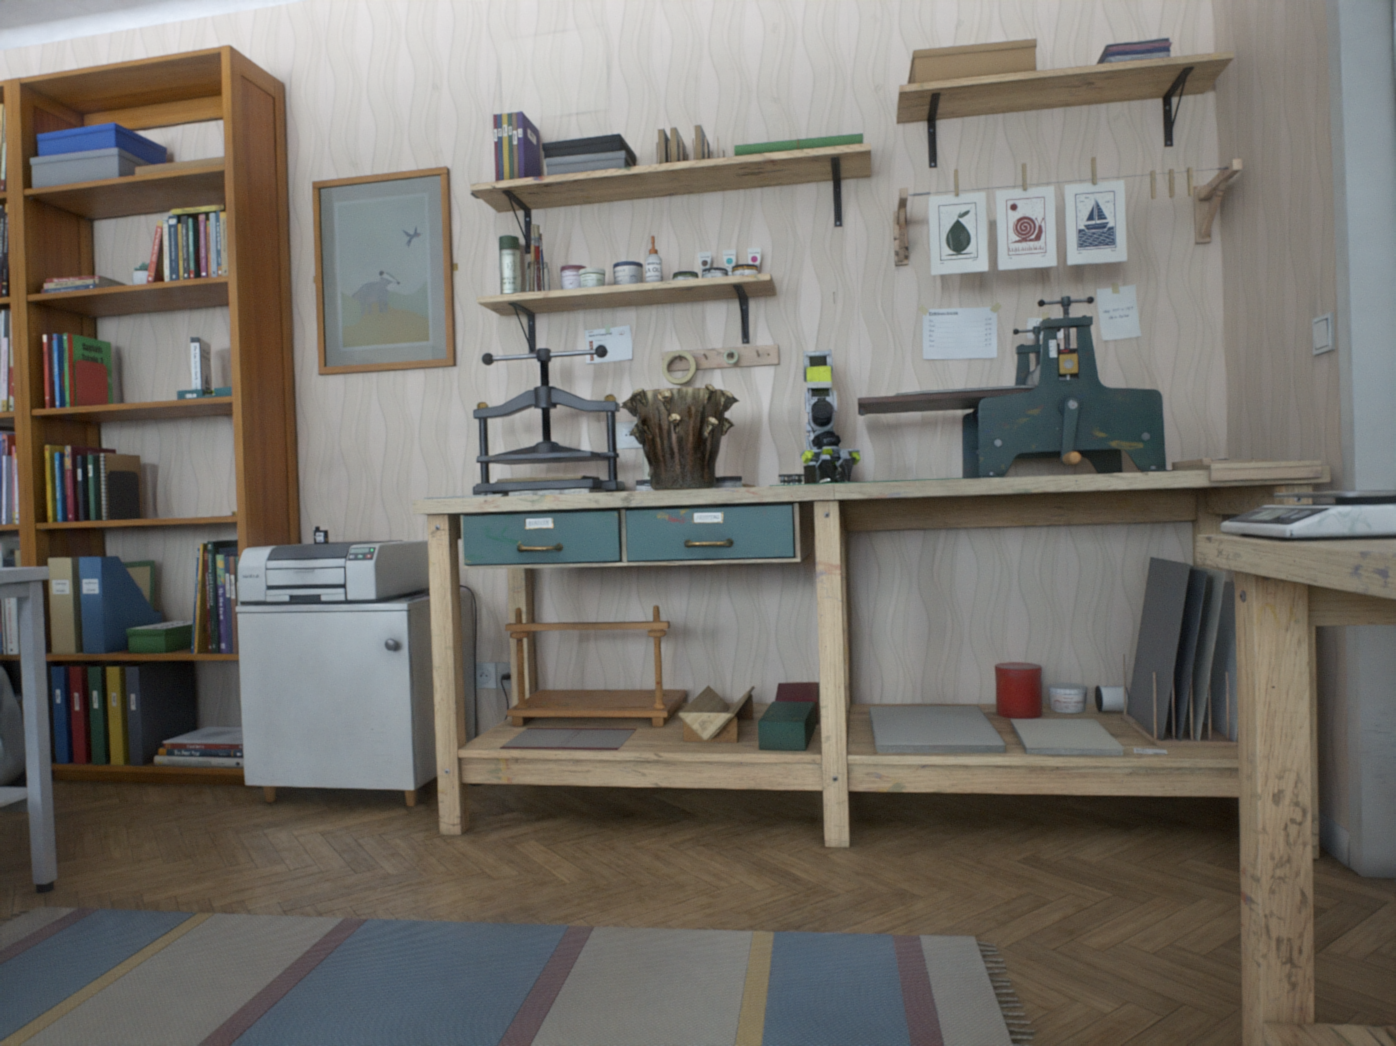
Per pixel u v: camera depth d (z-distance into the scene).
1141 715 2.337
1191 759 2.058
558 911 1.899
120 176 2.919
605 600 2.928
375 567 2.586
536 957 1.687
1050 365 2.183
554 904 1.933
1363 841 1.905
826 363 2.560
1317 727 2.115
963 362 2.720
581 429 2.932
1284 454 2.243
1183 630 2.236
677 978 1.595
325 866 2.185
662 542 2.258
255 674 2.653
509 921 1.858
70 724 2.986
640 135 2.880
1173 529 2.625
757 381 2.829
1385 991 1.468
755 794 2.634
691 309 2.861
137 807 2.686
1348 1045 1.002
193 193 3.008
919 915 1.821
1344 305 1.915
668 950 1.698
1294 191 2.140
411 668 2.582
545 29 2.928
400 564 2.727
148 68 2.896
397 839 2.357
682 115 2.855
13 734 2.862
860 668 2.790
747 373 2.834
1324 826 2.066
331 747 2.614
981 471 2.216
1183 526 2.620
